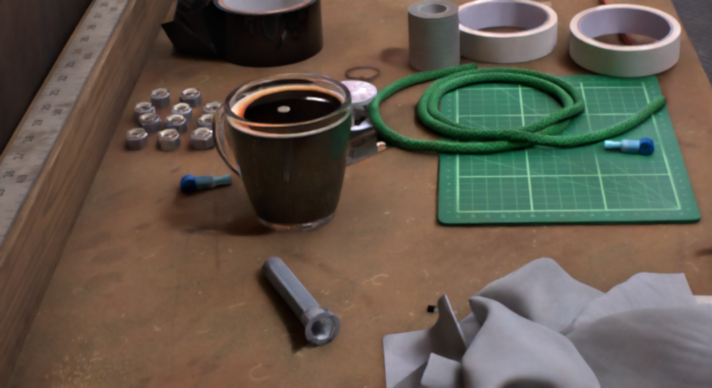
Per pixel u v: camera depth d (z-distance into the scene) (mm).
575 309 807
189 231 926
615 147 991
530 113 1056
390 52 1183
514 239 896
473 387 681
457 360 773
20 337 806
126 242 916
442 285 851
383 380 767
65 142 920
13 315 794
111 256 901
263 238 913
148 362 792
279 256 891
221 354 796
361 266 876
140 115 1079
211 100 1113
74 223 939
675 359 742
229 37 1167
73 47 1058
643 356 747
